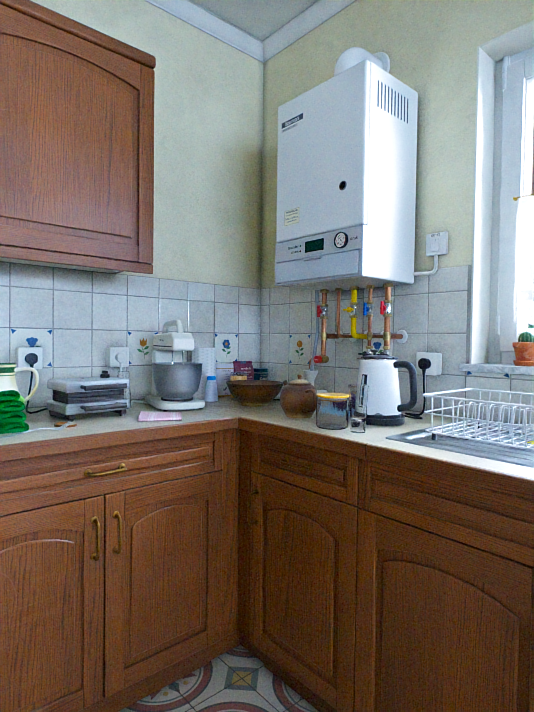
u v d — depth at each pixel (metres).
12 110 1.392
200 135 2.216
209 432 1.554
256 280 2.467
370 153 1.576
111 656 1.378
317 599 1.392
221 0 2.094
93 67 1.553
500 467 1.007
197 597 1.575
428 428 1.435
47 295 1.784
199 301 2.235
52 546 1.262
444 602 1.088
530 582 0.945
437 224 1.724
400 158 1.691
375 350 1.562
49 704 1.270
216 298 2.297
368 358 1.530
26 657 1.227
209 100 2.243
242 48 2.353
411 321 1.803
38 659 1.247
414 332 1.794
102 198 1.576
